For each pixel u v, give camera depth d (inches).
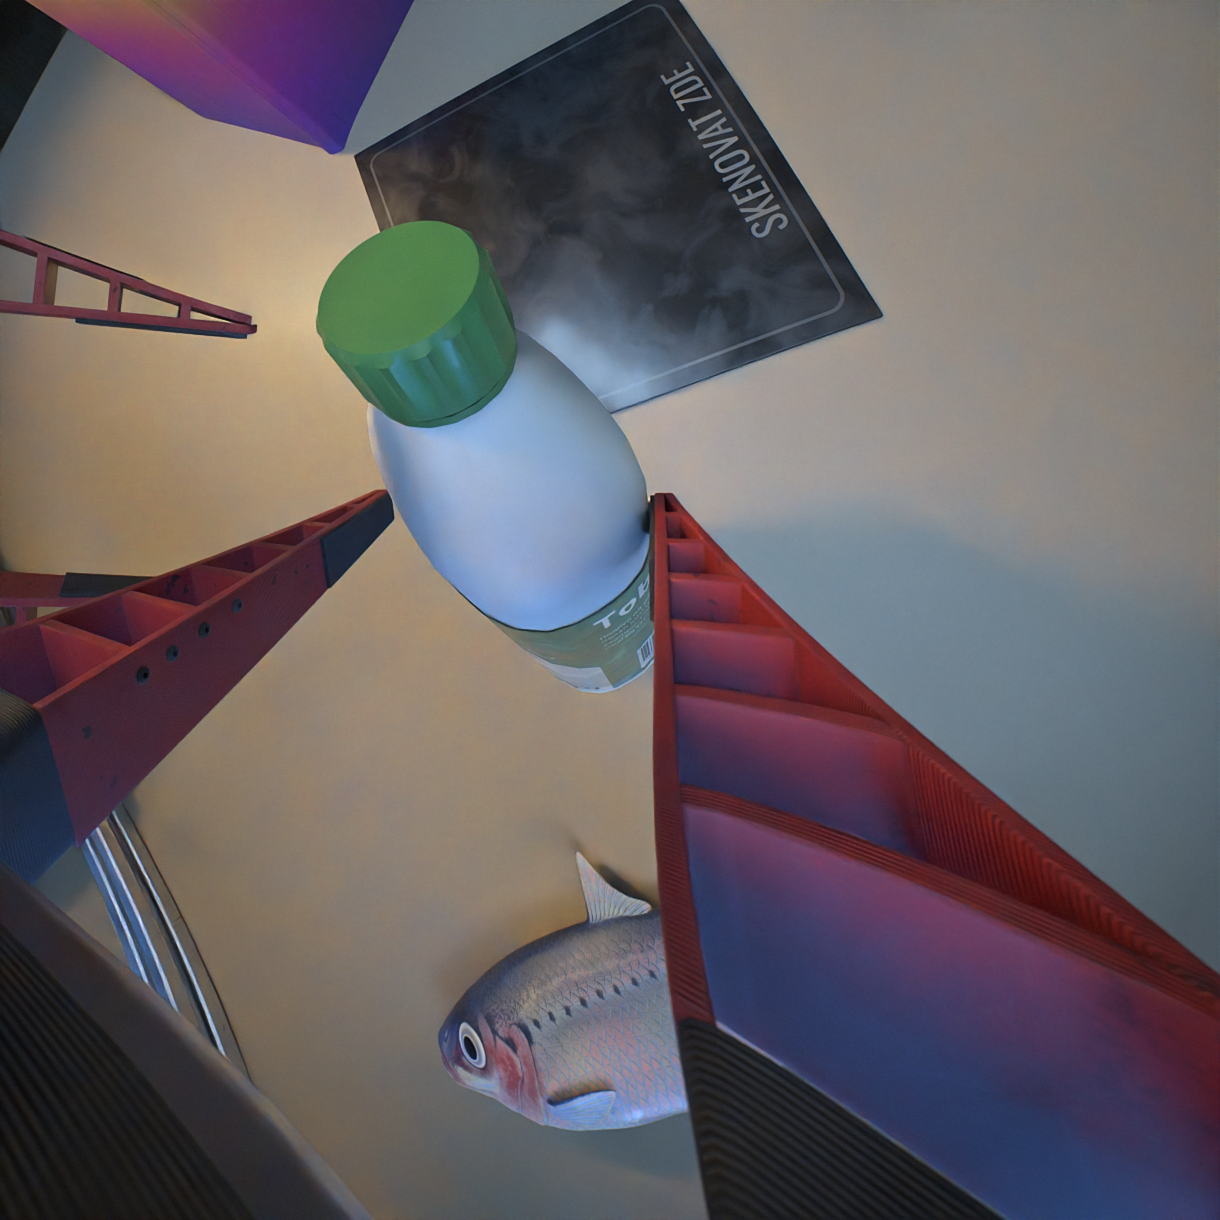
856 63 9.80
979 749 7.95
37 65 100.49
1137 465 7.65
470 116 13.87
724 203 10.61
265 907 13.62
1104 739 7.52
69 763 2.75
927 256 8.92
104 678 3.01
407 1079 11.31
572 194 12.30
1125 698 7.49
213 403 16.99
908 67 9.42
